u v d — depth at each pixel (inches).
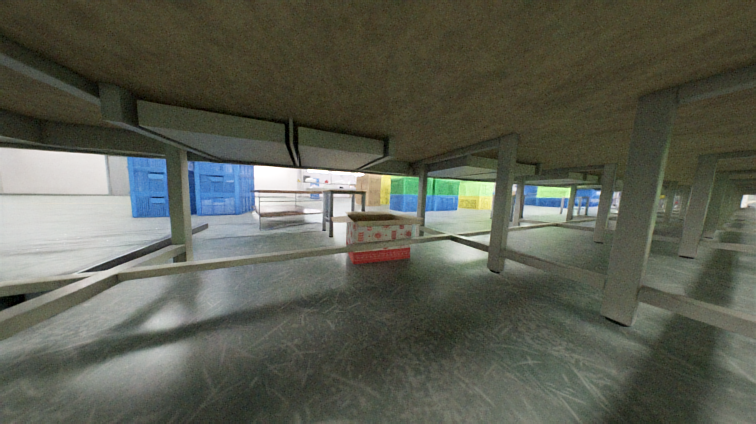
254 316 14.70
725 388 9.73
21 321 9.63
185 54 10.12
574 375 10.29
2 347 11.43
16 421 7.82
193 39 9.11
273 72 11.50
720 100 13.78
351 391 9.25
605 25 7.98
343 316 14.90
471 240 27.28
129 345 11.75
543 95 13.54
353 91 13.47
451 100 14.49
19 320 9.56
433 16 7.72
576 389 9.54
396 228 27.55
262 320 14.26
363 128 21.00
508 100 14.33
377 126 20.31
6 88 13.92
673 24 7.88
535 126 19.49
